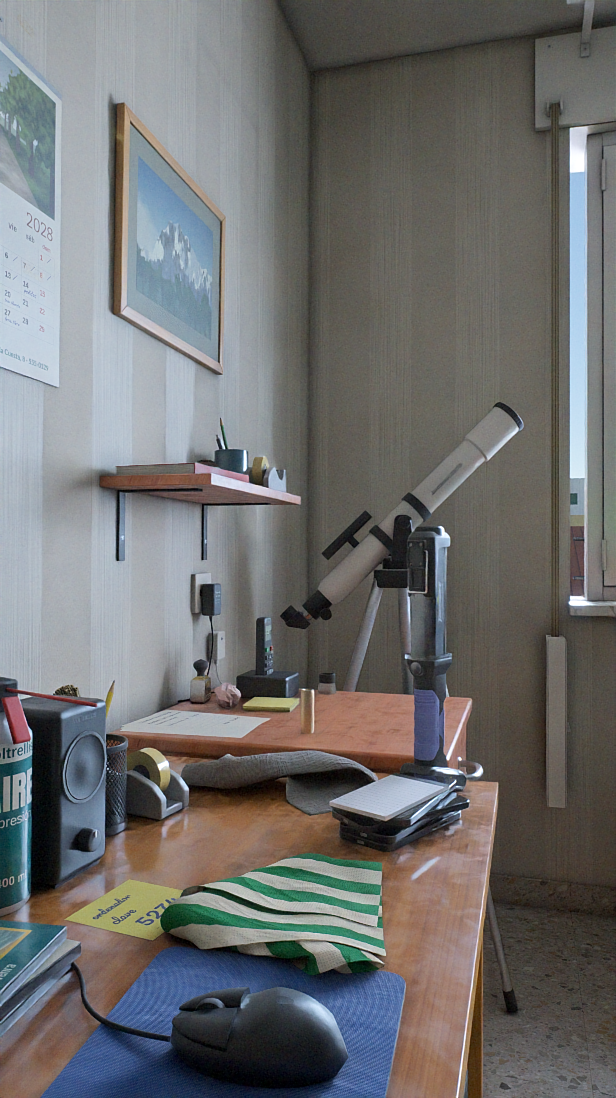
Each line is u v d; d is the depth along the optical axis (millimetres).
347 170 2483
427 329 2405
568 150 2301
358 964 579
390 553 2008
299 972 572
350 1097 440
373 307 2452
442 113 2404
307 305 2487
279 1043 447
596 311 2320
